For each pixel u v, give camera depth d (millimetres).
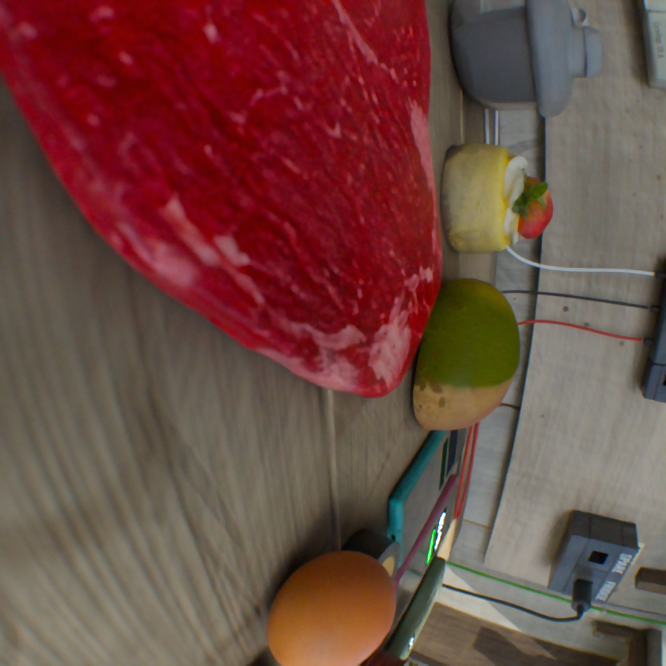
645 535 379
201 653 94
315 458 137
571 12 165
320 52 76
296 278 87
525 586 520
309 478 135
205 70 54
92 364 62
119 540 70
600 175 316
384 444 195
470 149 208
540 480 453
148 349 73
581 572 395
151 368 74
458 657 694
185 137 55
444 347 192
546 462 442
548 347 404
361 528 188
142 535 75
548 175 347
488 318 189
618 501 394
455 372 187
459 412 193
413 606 344
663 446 346
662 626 397
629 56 253
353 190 100
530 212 199
